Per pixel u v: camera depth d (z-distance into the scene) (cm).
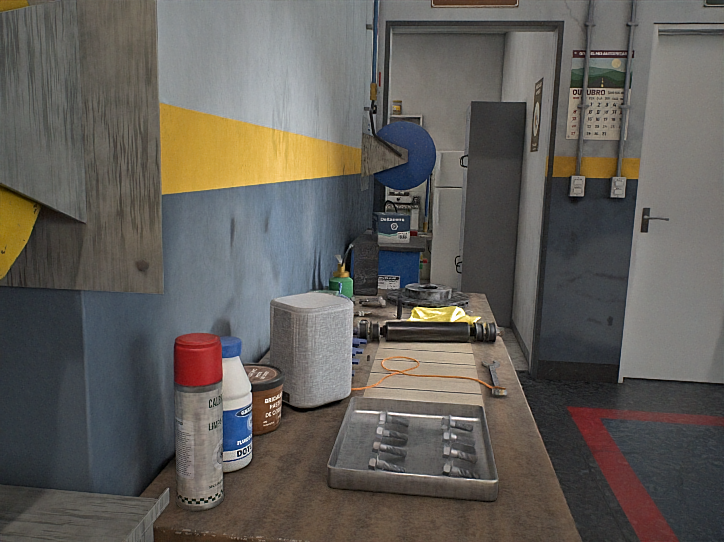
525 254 460.6
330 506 78.2
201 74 97.3
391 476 81.0
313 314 103.8
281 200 152.6
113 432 74.7
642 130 365.8
